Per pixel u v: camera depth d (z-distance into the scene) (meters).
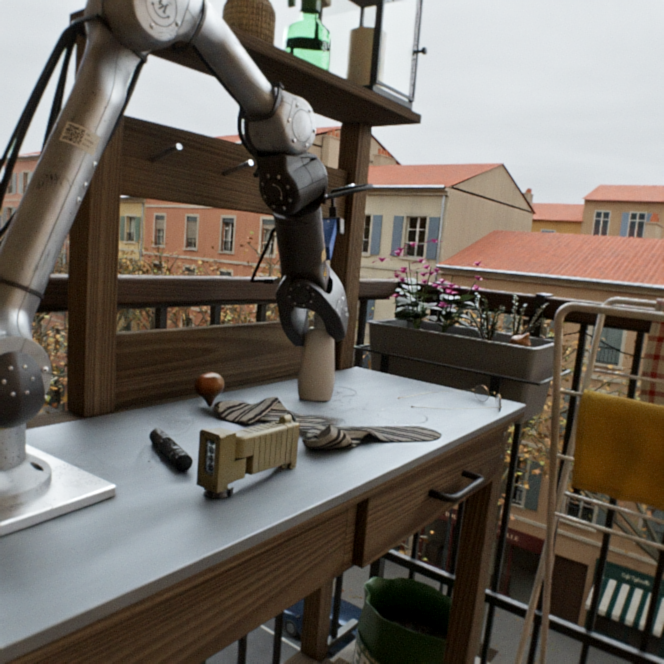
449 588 1.414
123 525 0.462
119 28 0.513
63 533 0.441
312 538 0.581
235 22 0.750
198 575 0.427
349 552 0.643
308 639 1.248
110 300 0.727
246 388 0.940
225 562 0.448
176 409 0.793
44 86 0.519
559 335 0.835
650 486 0.793
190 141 0.805
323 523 0.593
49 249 0.482
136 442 0.653
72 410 0.739
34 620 0.337
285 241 0.776
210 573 0.437
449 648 1.037
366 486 0.598
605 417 0.821
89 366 0.717
